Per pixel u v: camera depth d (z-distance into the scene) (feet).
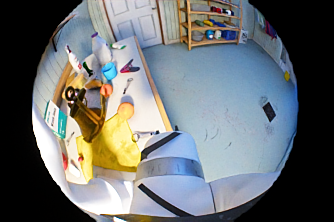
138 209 0.189
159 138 0.476
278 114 3.767
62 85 1.840
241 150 3.460
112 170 0.968
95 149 1.158
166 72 5.887
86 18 3.135
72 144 1.201
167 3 4.690
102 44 1.697
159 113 1.336
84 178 0.937
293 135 2.325
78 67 2.016
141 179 0.288
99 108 1.465
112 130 1.275
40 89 0.917
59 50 1.589
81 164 1.040
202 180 0.287
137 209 0.190
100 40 1.640
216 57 6.287
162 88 5.354
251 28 6.890
